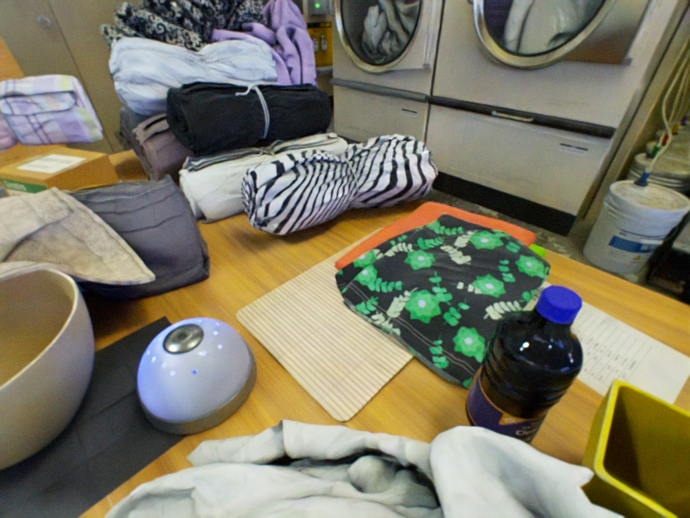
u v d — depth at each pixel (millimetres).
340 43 2471
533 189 1944
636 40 1365
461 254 466
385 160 578
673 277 1592
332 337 397
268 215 496
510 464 190
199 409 301
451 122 2123
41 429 262
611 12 1378
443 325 387
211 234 584
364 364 367
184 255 461
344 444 252
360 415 326
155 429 316
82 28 2391
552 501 171
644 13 1319
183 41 1141
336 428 267
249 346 392
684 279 1566
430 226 523
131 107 687
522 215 2057
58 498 272
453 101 2024
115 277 378
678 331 406
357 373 358
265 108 645
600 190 1958
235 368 322
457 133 2126
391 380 356
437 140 2248
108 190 421
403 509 204
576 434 310
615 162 1852
